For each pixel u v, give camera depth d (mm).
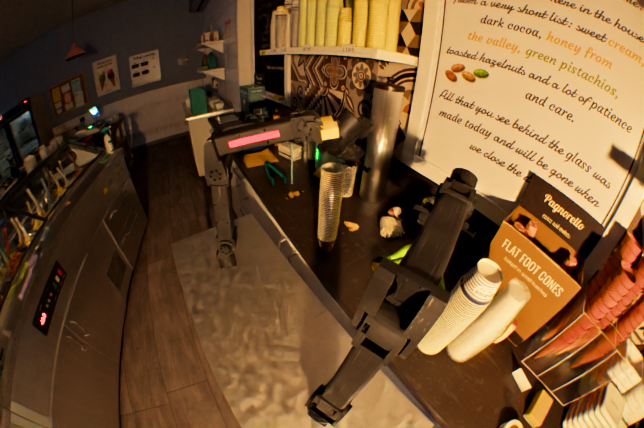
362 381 290
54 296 629
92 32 2073
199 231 2178
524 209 537
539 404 295
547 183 448
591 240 338
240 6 1637
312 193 1084
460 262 770
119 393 890
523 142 498
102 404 642
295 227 897
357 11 619
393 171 1026
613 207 272
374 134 866
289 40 1062
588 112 280
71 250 858
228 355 535
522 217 549
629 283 163
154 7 2542
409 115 862
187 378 1112
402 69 797
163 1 2561
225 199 602
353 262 770
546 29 279
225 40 2218
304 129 500
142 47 2916
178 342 1295
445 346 525
